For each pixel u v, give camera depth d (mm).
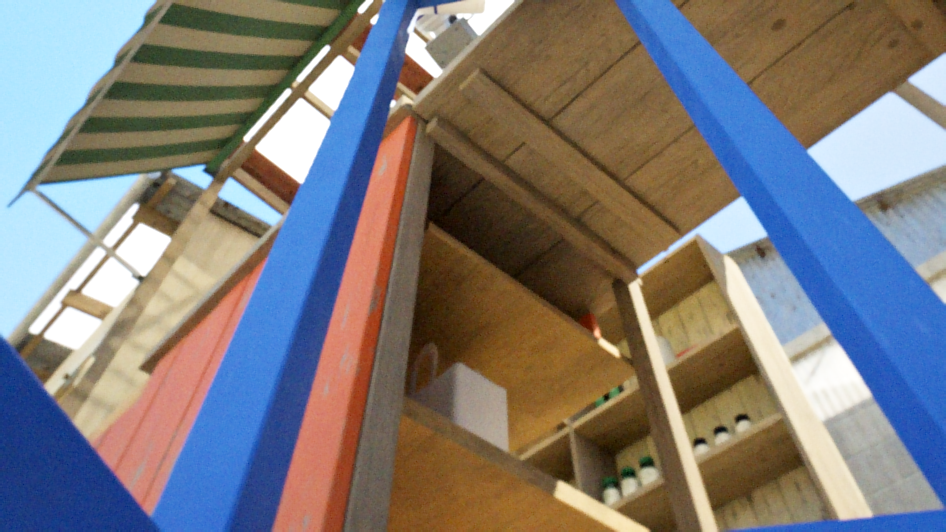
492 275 807
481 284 815
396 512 608
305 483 439
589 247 968
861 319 209
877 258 229
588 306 1073
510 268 1030
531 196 920
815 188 270
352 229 345
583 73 858
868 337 206
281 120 3129
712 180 946
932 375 186
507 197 959
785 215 261
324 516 396
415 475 579
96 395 2158
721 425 2121
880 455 3492
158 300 2565
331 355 549
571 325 853
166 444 761
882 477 3420
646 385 856
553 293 1058
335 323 590
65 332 3500
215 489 197
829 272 229
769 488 1872
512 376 902
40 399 131
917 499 3244
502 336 862
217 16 2139
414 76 2965
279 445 224
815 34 831
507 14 817
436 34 1336
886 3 794
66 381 1976
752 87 869
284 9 2342
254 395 227
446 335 861
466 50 859
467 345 871
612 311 2621
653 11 492
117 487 147
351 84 474
